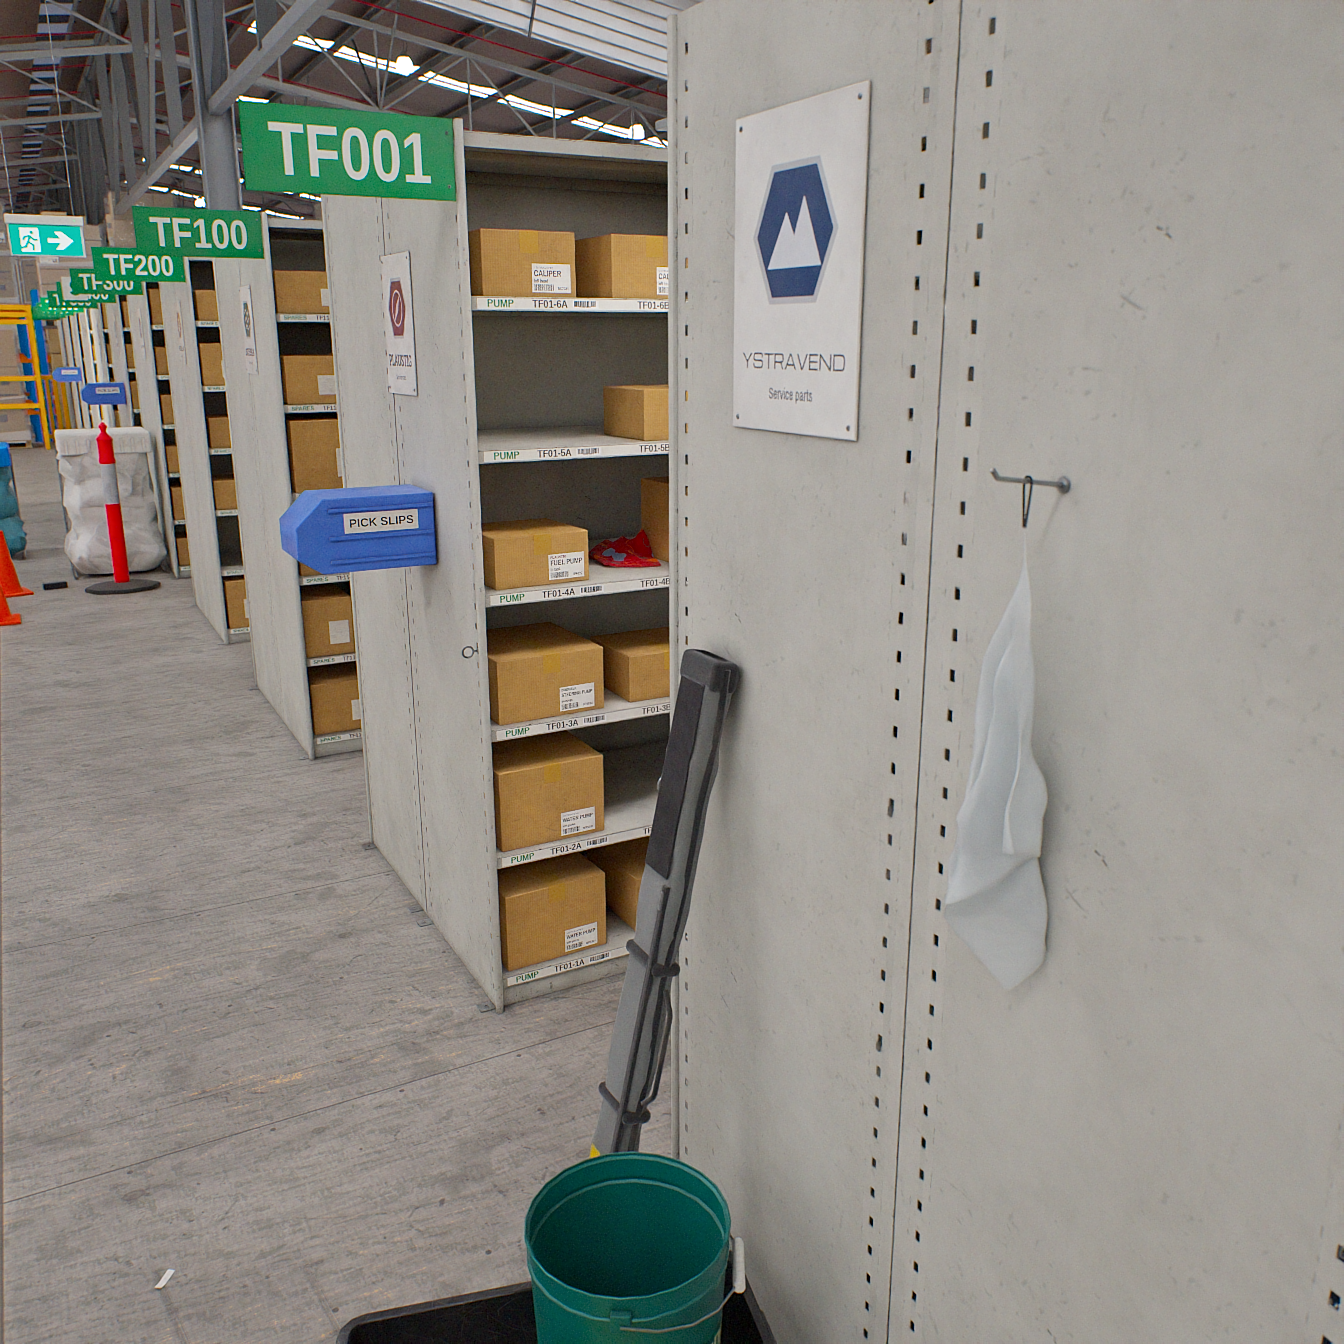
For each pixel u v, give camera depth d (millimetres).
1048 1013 1350
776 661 1757
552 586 3014
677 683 2040
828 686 1648
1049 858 1317
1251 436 1036
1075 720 1257
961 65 1278
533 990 3259
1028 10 1189
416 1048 3036
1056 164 1183
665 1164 1856
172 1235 2404
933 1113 1564
